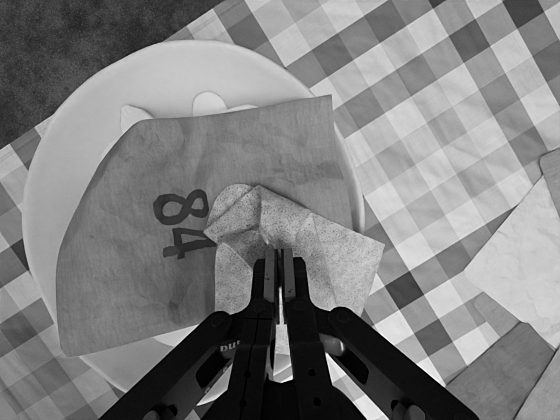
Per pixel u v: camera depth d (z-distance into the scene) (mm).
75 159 240
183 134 205
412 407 87
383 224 340
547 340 349
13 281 342
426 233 341
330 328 115
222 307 202
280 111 212
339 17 323
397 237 341
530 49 327
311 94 208
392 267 344
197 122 215
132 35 1088
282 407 90
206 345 109
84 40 1088
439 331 350
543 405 354
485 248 341
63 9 1079
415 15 324
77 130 230
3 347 348
